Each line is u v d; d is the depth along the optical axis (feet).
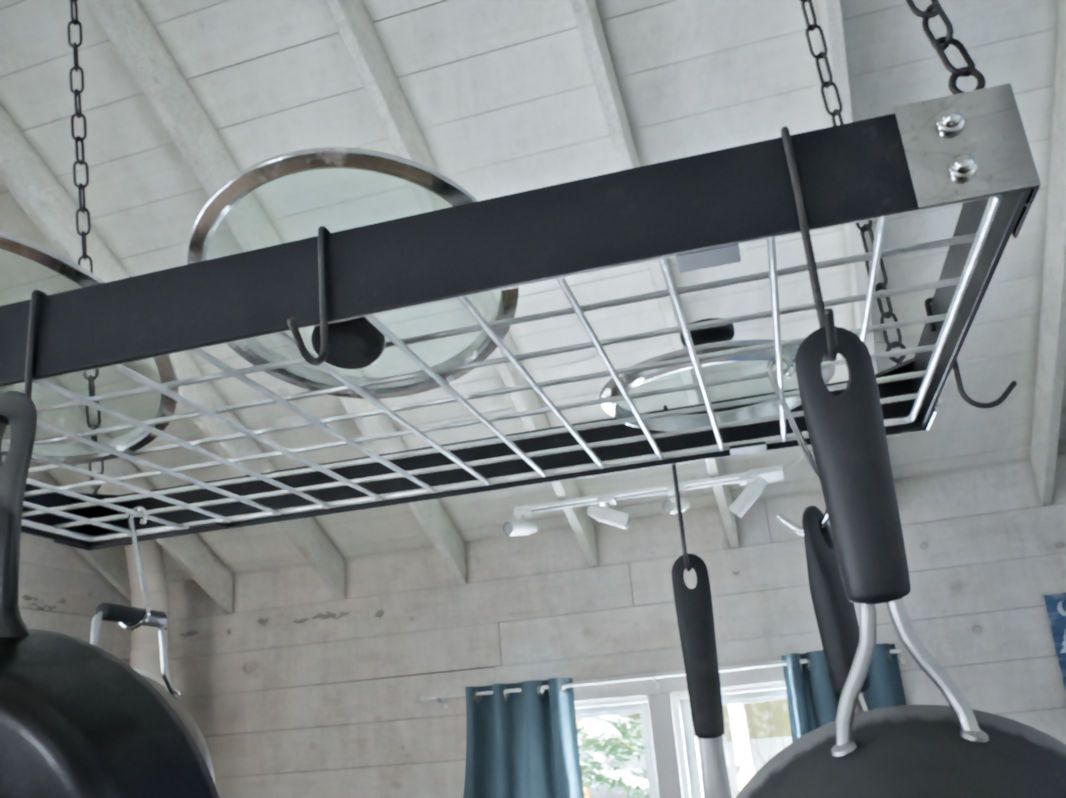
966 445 13.001
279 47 9.494
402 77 9.652
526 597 14.696
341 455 13.938
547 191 1.574
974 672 12.563
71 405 1.960
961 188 1.388
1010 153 1.384
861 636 1.238
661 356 2.097
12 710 1.343
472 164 10.331
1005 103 1.409
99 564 15.382
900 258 10.865
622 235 1.515
